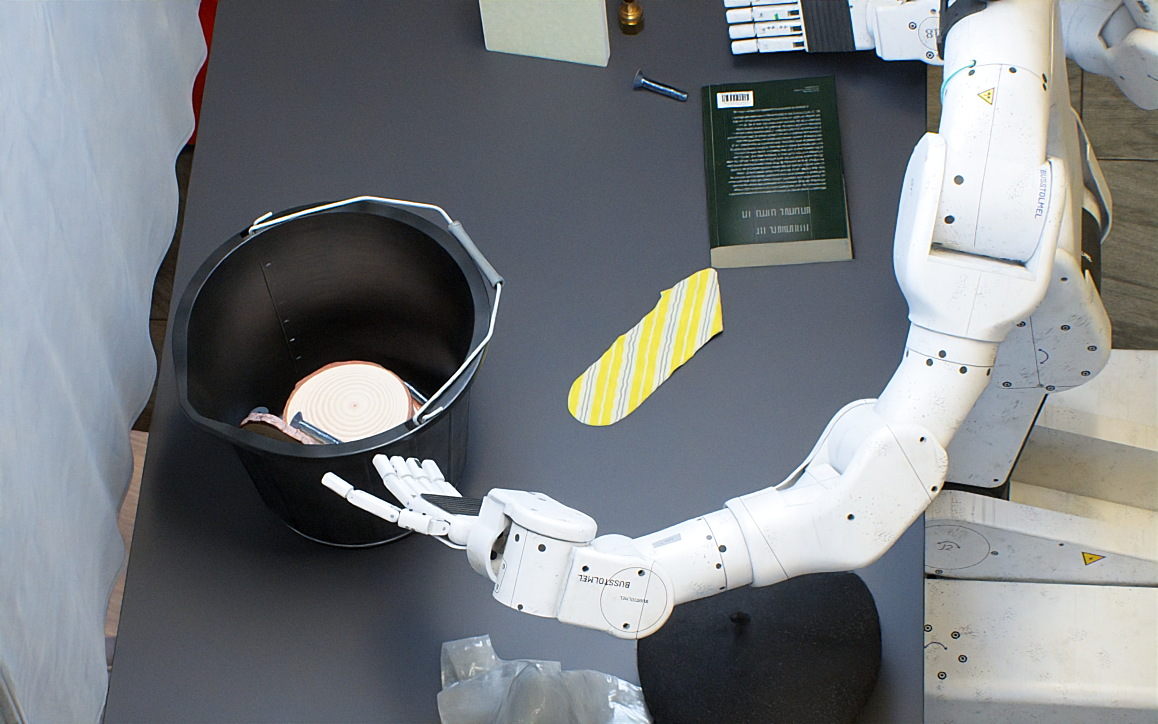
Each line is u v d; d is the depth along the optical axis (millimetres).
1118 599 3975
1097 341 3572
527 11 3953
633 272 3824
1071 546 3934
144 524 3703
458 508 3292
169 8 3916
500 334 3795
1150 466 4050
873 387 3699
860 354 3726
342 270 3643
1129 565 3954
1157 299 4673
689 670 3438
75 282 3478
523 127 3961
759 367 3731
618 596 3175
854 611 3431
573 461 3687
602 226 3866
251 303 3625
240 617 3621
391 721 3528
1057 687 3920
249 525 3687
